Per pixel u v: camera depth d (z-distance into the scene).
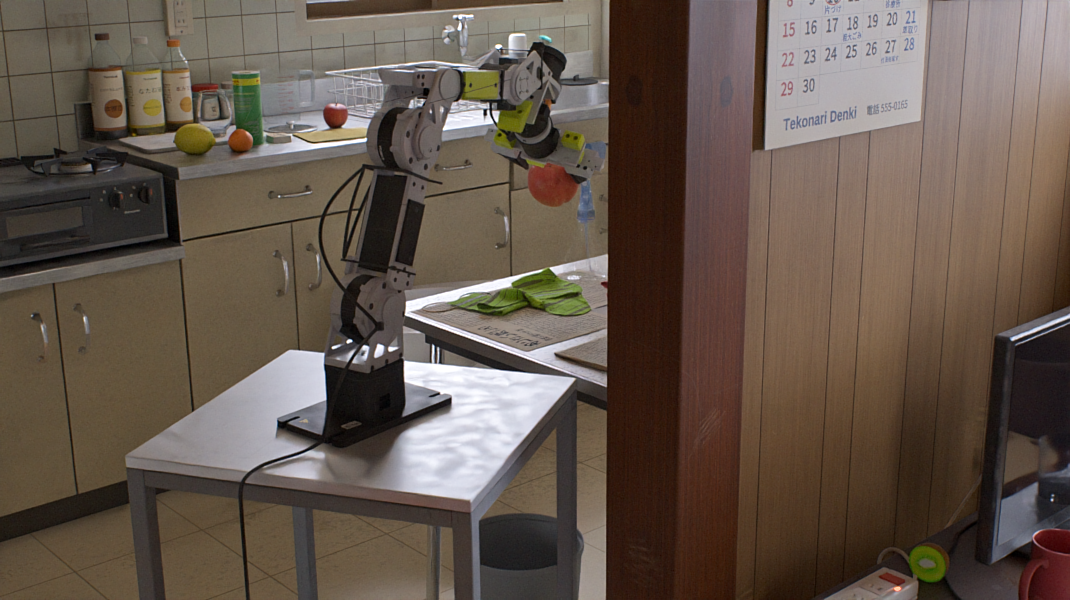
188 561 2.928
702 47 1.627
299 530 2.136
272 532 3.060
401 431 1.750
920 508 2.212
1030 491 1.913
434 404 1.818
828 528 2.043
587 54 4.516
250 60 3.710
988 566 1.978
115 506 3.196
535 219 3.828
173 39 3.549
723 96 1.671
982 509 1.869
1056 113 2.240
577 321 2.217
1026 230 2.254
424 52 4.090
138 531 1.709
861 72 1.845
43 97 3.354
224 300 3.218
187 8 3.531
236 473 1.637
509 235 3.775
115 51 3.452
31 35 3.303
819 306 1.909
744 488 1.881
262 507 3.188
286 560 2.927
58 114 3.388
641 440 1.805
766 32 1.712
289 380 1.944
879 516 2.133
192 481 1.662
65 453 3.031
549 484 3.297
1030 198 2.241
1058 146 2.267
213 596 2.777
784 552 1.978
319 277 3.332
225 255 3.195
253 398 1.874
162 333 3.128
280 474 1.621
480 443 1.708
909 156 1.981
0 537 3.023
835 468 2.021
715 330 1.754
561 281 2.443
